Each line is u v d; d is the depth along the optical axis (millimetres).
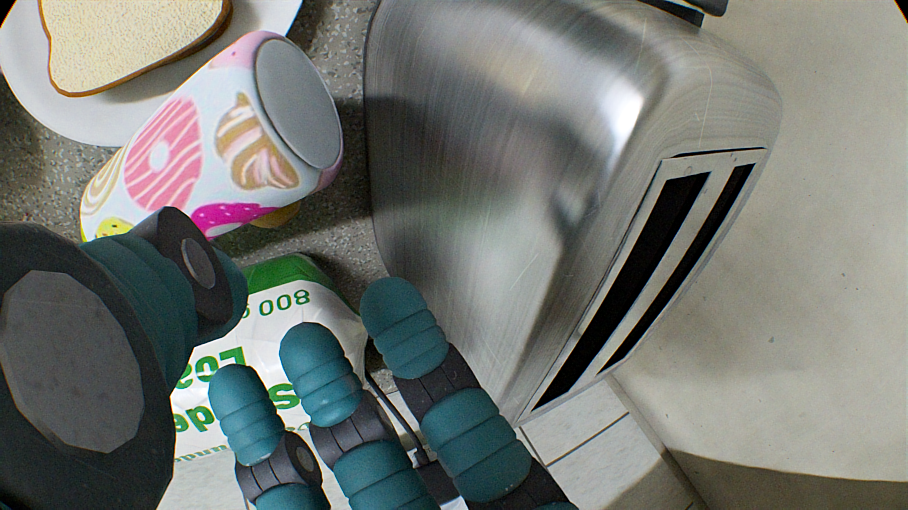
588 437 357
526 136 87
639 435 362
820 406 179
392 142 173
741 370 259
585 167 77
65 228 147
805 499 176
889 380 117
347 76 199
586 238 87
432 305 189
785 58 160
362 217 284
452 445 66
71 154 125
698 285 296
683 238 124
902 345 108
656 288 151
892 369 115
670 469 335
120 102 124
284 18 142
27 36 57
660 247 127
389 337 76
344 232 286
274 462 64
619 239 97
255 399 70
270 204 127
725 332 274
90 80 94
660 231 125
